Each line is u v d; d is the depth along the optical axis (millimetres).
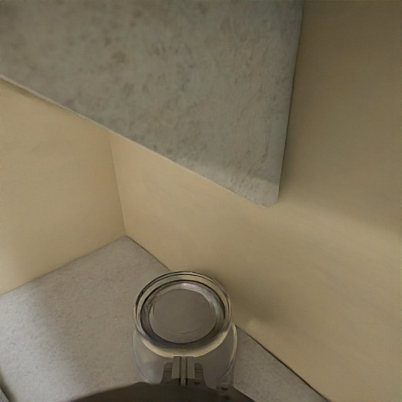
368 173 222
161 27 145
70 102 129
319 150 245
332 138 233
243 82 198
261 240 335
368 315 265
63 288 509
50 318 456
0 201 456
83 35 123
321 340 320
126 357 396
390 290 242
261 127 230
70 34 120
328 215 260
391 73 190
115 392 62
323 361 329
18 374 383
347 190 239
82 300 485
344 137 226
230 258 391
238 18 175
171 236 494
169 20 146
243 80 197
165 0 141
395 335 252
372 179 222
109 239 624
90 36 125
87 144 516
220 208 370
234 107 201
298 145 258
